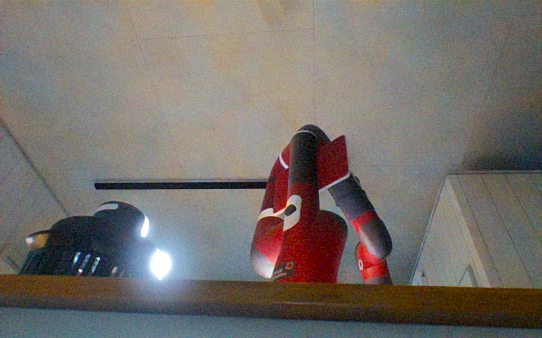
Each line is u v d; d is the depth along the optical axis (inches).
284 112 114.27
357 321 19.53
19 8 99.16
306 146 40.88
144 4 95.46
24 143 133.28
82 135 128.14
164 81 110.52
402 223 144.81
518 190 83.53
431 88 104.43
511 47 94.71
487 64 98.29
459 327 18.76
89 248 29.60
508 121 109.53
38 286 21.19
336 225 33.29
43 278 21.56
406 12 91.13
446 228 90.02
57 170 141.51
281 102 111.90
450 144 117.02
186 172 136.01
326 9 92.31
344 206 43.61
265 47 100.47
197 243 166.37
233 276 183.04
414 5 89.87
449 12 90.26
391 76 103.01
